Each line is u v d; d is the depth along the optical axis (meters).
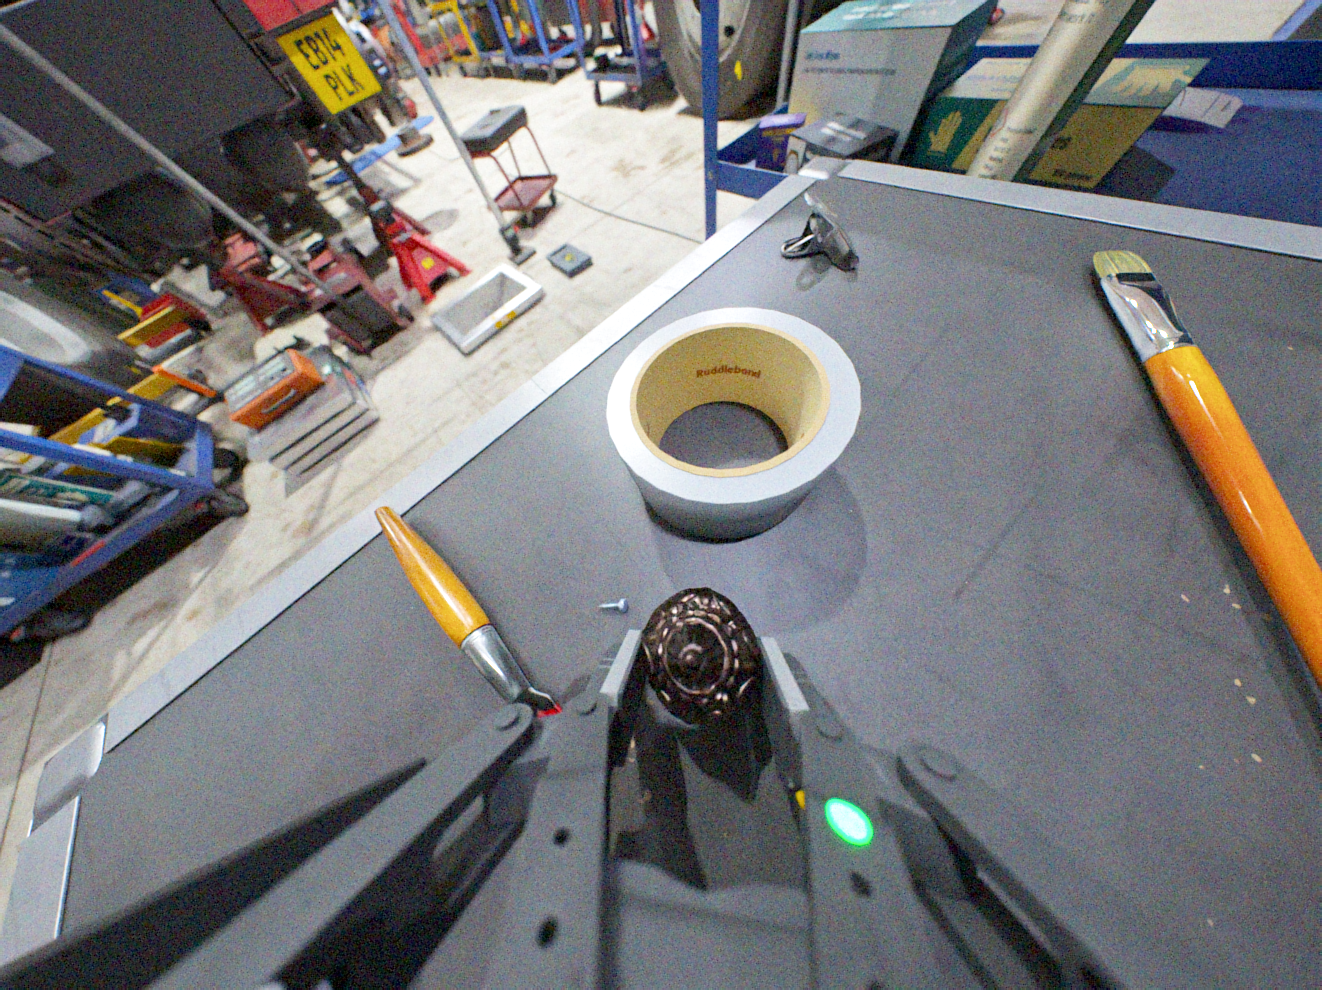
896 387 0.157
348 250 1.907
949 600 0.115
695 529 0.133
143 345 2.062
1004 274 0.175
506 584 0.152
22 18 0.705
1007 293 0.169
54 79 0.649
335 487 1.103
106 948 0.058
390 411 1.233
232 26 0.902
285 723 0.143
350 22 1.396
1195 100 0.373
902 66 0.399
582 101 2.543
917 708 0.104
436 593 0.137
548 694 0.127
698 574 0.136
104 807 0.142
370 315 1.358
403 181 2.537
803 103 0.494
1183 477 0.117
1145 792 0.087
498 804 0.062
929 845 0.052
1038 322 0.158
